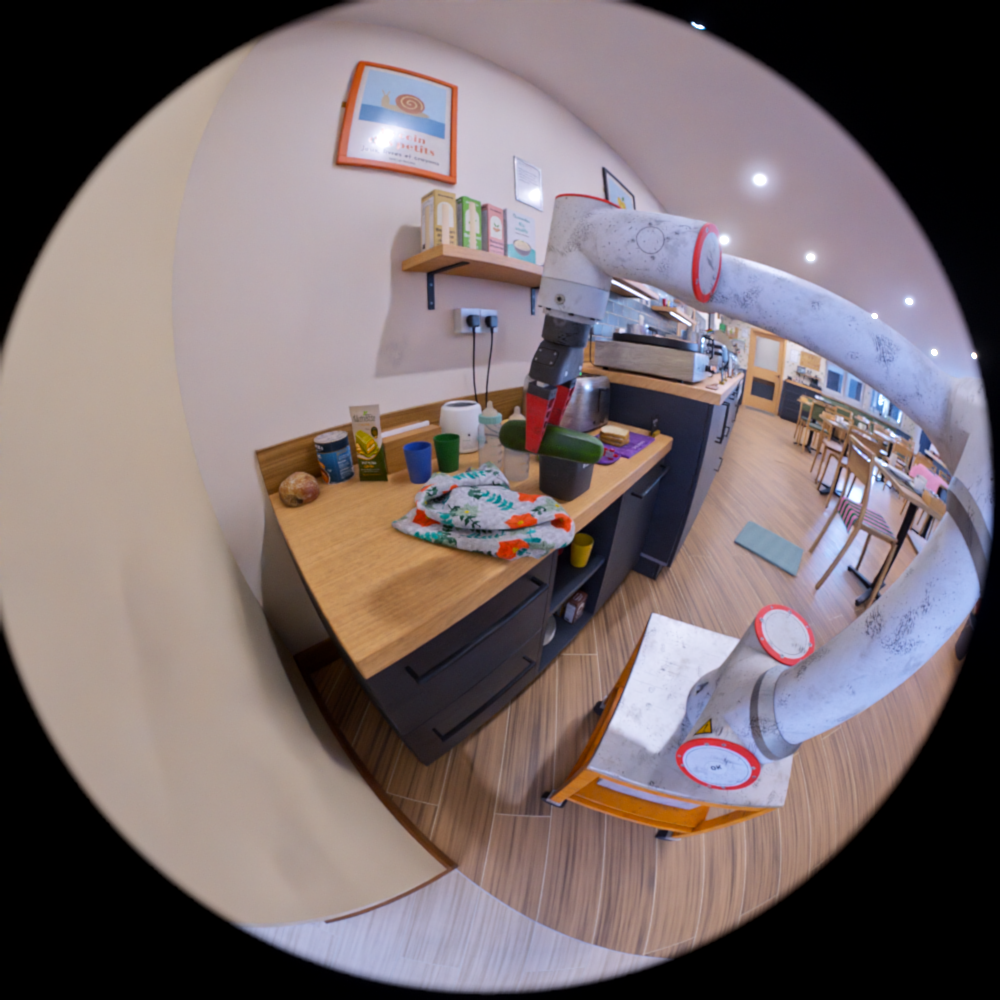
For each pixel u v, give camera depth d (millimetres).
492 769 662
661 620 570
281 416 667
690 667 453
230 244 399
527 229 850
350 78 255
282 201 428
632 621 1145
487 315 972
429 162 607
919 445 1895
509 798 574
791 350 4782
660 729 358
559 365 323
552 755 693
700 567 1387
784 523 1648
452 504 567
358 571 456
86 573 65
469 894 284
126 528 139
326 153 416
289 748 270
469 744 739
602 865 335
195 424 507
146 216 103
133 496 167
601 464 818
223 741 135
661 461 1079
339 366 735
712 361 1976
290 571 798
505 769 661
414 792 582
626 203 1384
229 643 310
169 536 244
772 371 5498
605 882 278
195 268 363
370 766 640
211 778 82
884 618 79
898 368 82
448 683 510
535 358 333
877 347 99
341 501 657
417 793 580
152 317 241
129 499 157
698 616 1109
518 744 736
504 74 490
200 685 161
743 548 1475
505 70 473
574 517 589
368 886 100
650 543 1309
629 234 198
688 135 697
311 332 647
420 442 739
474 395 1078
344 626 357
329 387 736
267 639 598
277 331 584
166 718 83
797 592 1073
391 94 372
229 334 500
